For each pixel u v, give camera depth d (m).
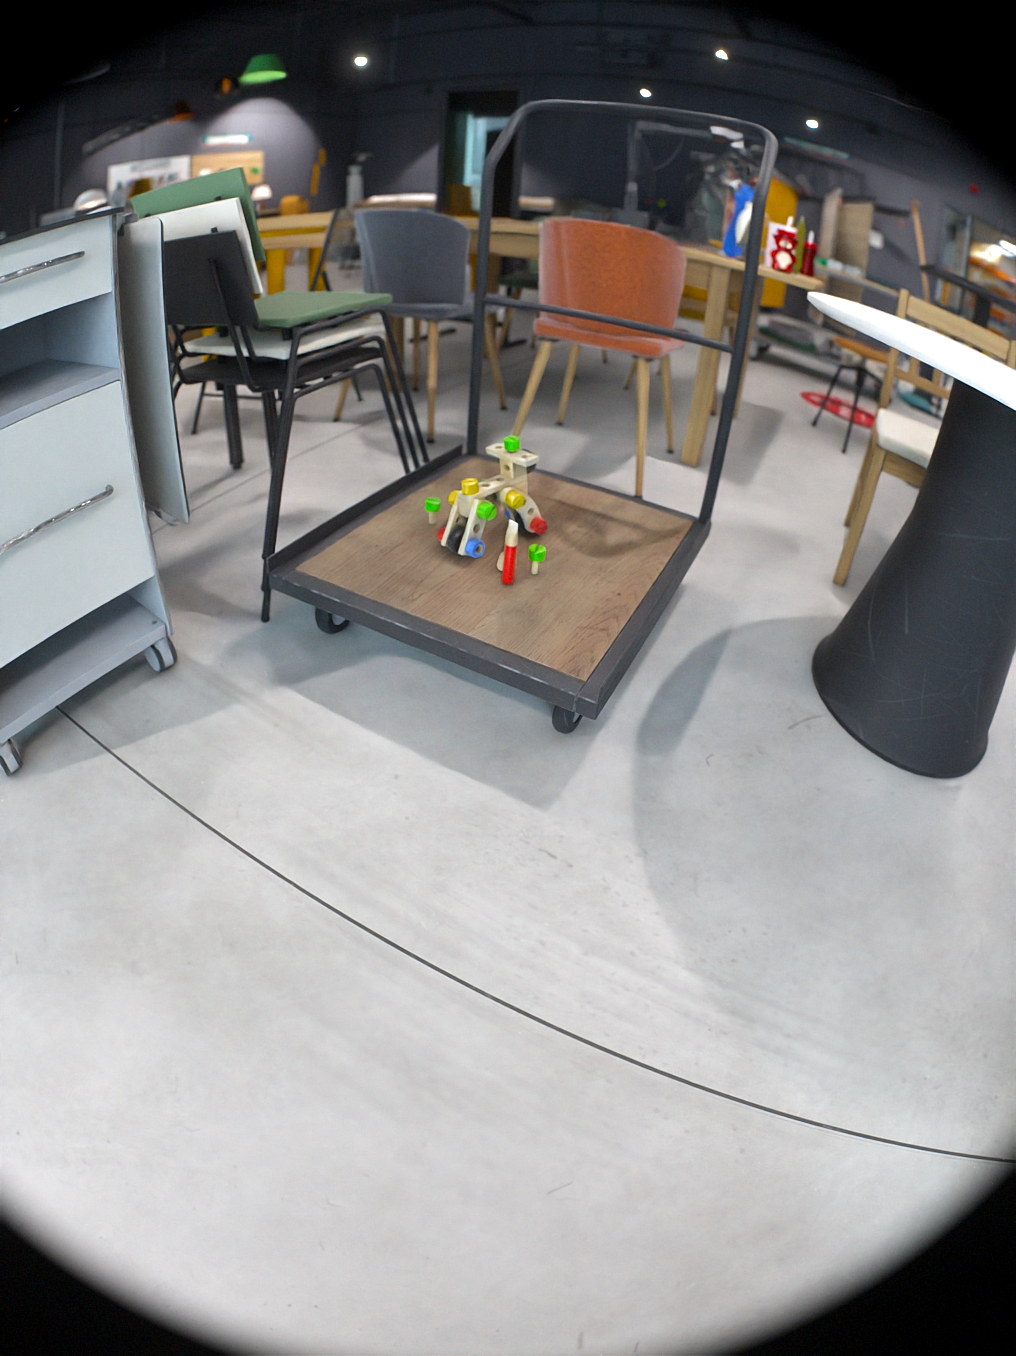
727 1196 0.550
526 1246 0.515
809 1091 0.652
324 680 1.221
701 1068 0.697
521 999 0.779
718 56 3.229
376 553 1.252
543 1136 0.632
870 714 1.140
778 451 2.407
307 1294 0.440
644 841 0.981
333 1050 0.706
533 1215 0.549
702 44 4.768
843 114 4.579
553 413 2.463
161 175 5.460
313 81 6.353
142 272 0.837
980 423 0.808
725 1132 0.622
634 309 1.613
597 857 0.956
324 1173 0.575
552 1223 0.540
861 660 1.158
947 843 0.962
